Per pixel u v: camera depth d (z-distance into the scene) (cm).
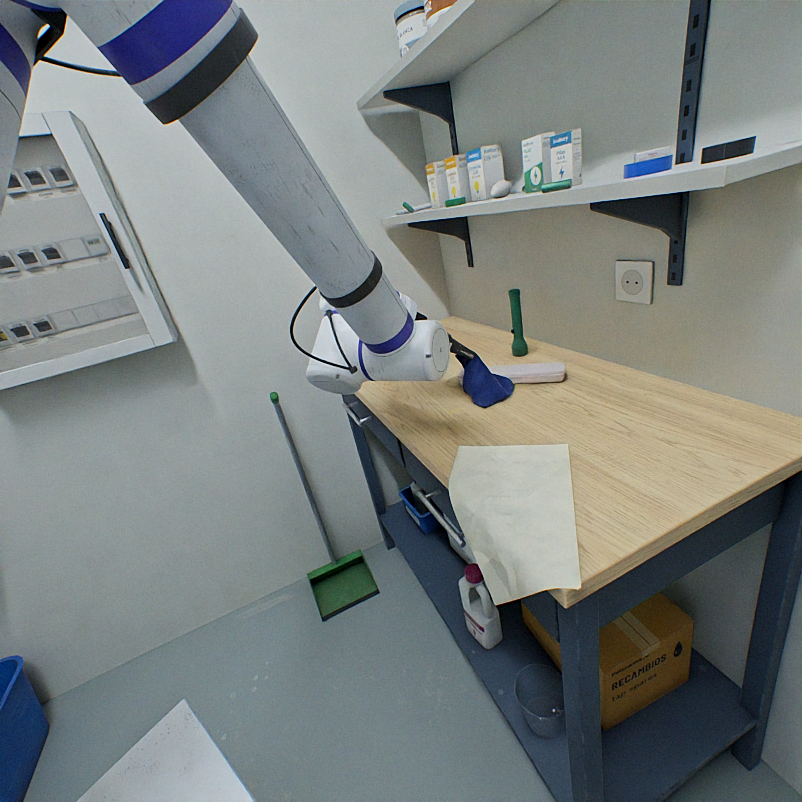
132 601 149.7
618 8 71.0
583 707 59.0
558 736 93.2
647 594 61.8
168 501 143.4
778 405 69.1
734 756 99.8
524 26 87.8
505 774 104.5
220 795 38.6
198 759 41.6
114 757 127.7
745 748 95.9
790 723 88.9
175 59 32.1
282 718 126.7
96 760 128.2
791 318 63.5
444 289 158.4
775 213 61.0
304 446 156.6
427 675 129.3
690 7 61.8
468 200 110.5
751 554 82.6
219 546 156.0
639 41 69.6
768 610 78.3
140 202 114.7
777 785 95.2
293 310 139.6
